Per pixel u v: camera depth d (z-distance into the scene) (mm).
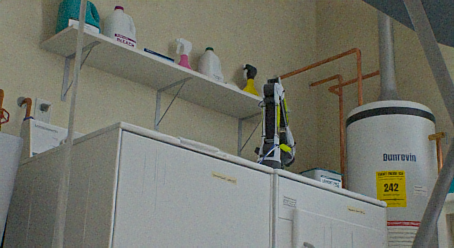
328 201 2821
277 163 2822
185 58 3516
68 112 3074
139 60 3133
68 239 2268
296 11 4357
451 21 1417
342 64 4208
